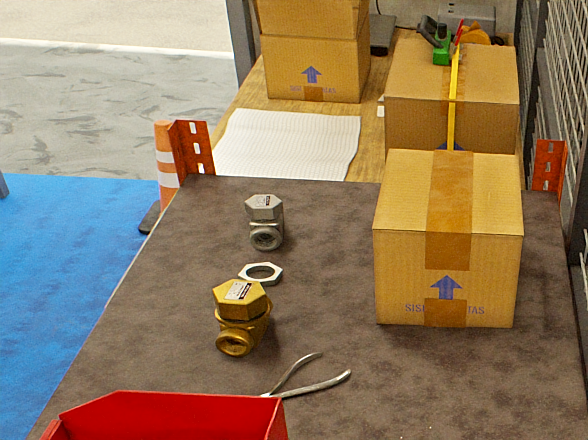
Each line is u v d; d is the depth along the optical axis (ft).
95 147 12.101
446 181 3.417
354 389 3.088
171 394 2.554
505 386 3.174
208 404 2.589
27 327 8.793
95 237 10.249
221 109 13.502
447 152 3.631
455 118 6.114
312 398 3.030
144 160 11.917
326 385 3.063
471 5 9.201
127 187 11.274
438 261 3.195
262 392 3.033
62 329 8.816
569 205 4.799
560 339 3.437
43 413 2.856
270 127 7.193
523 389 3.170
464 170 3.509
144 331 3.249
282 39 7.309
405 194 3.305
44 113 12.835
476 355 3.307
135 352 3.146
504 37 9.647
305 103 7.687
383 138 7.242
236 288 3.137
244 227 3.913
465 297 3.332
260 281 3.528
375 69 8.508
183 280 3.537
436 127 6.158
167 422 2.645
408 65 6.498
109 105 13.260
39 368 8.311
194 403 2.585
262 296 3.125
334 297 3.534
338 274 3.672
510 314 3.408
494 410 3.063
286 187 4.250
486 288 3.304
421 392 3.107
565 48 5.340
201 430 2.675
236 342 3.193
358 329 3.374
